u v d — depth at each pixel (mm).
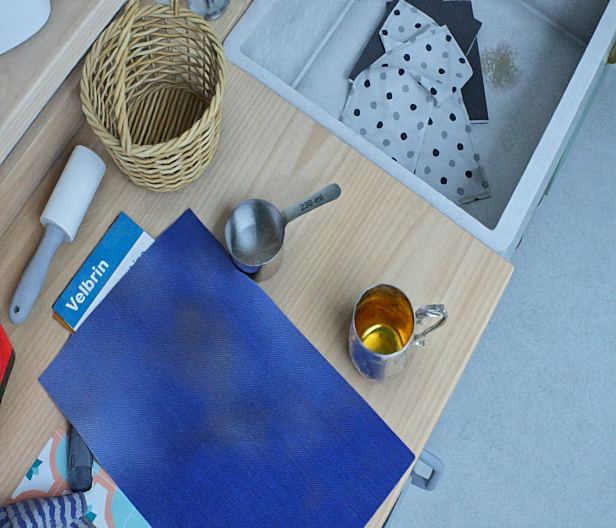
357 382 1053
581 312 2067
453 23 1534
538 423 1970
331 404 1041
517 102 1492
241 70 1222
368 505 997
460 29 1529
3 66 696
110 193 1155
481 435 1964
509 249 1187
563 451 1944
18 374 1064
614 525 1877
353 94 1490
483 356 2033
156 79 1194
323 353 1067
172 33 1250
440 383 1050
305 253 1116
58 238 1096
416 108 1461
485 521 1892
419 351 1065
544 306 2075
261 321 1080
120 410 1039
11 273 1115
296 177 1157
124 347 1067
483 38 1544
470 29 1529
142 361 1060
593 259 2118
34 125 1115
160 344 1067
